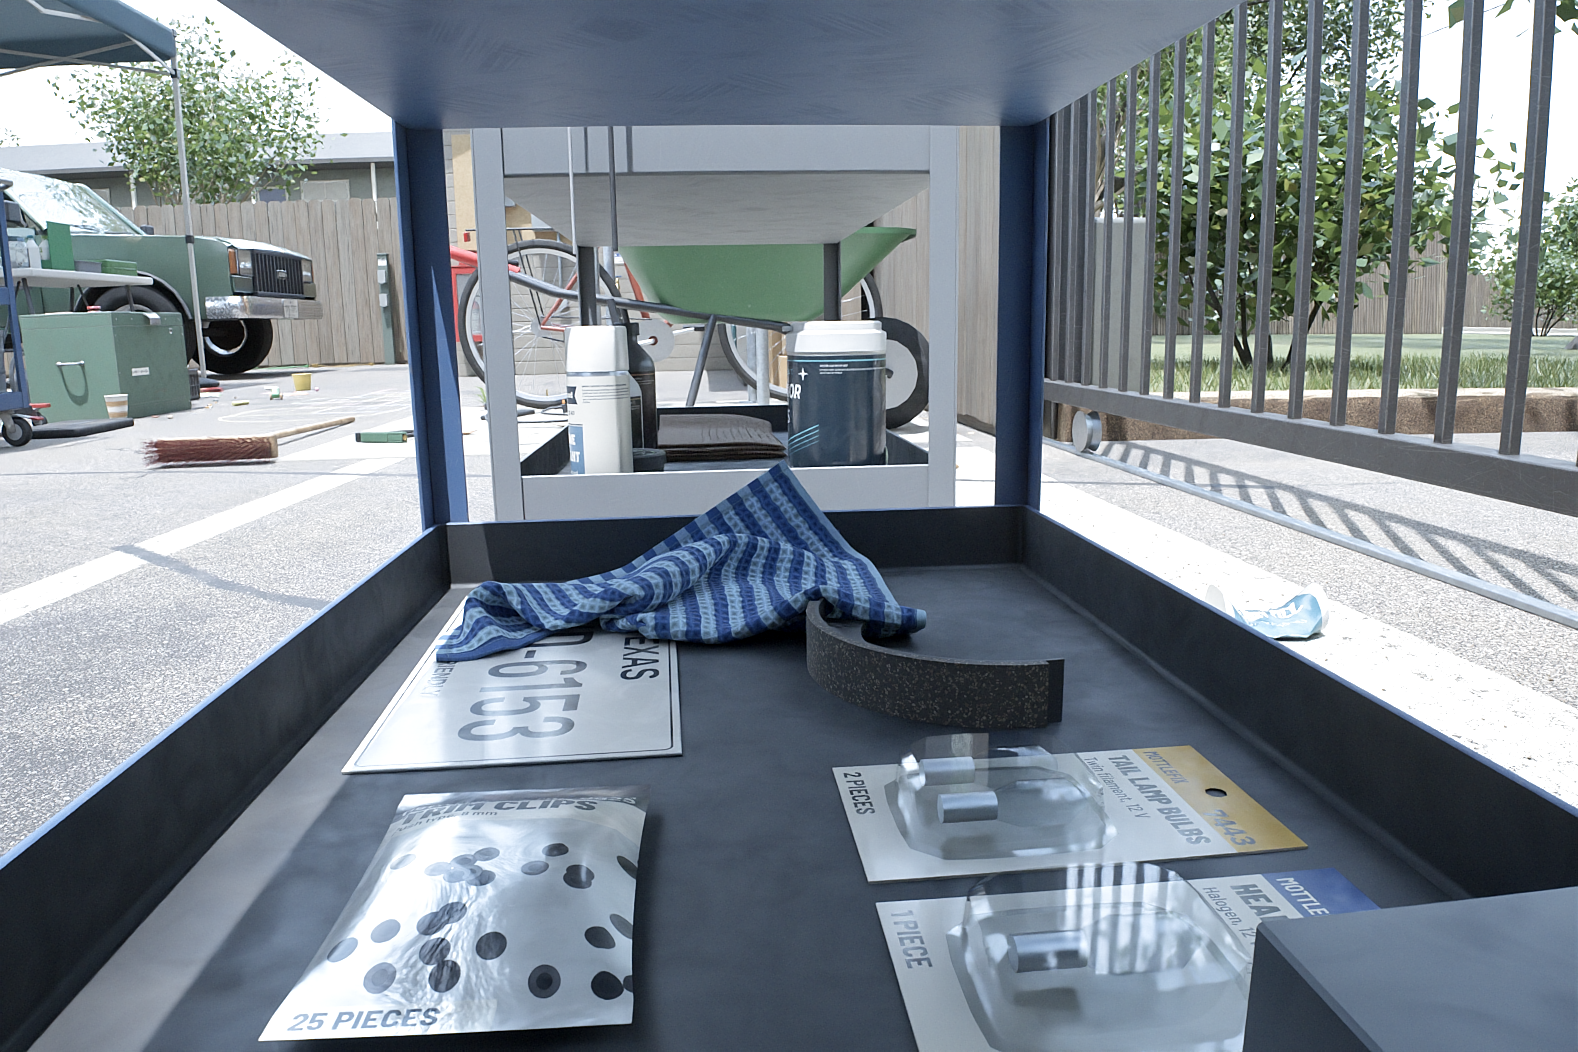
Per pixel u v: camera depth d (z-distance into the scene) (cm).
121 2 584.2
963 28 49.5
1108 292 229.0
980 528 80.5
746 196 114.1
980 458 245.8
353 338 1107.8
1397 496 184.7
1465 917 21.1
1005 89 62.9
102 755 78.5
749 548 72.6
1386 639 102.1
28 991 27.8
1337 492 190.1
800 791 42.7
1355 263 141.1
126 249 772.7
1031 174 76.0
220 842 38.6
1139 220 291.4
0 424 423.2
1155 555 141.4
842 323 102.9
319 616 52.2
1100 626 64.7
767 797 42.2
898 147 97.9
